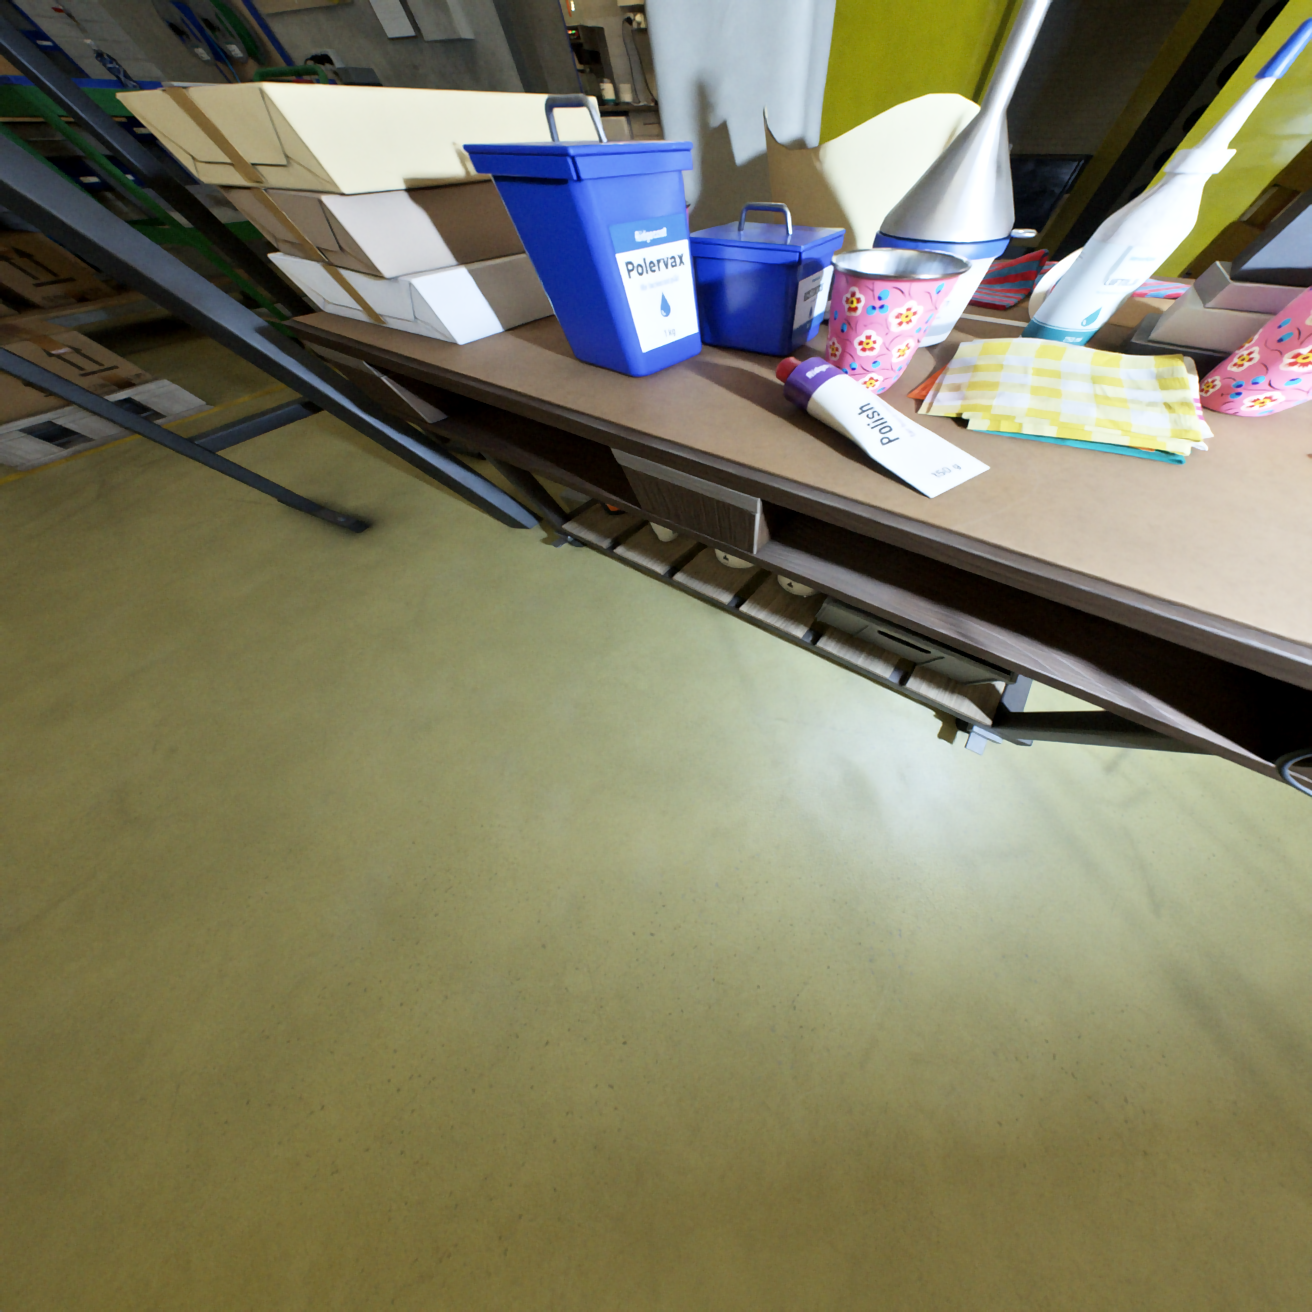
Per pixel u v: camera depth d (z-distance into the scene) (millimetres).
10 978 484
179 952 498
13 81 964
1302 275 242
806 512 228
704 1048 444
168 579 912
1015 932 506
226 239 709
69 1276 358
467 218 313
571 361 328
